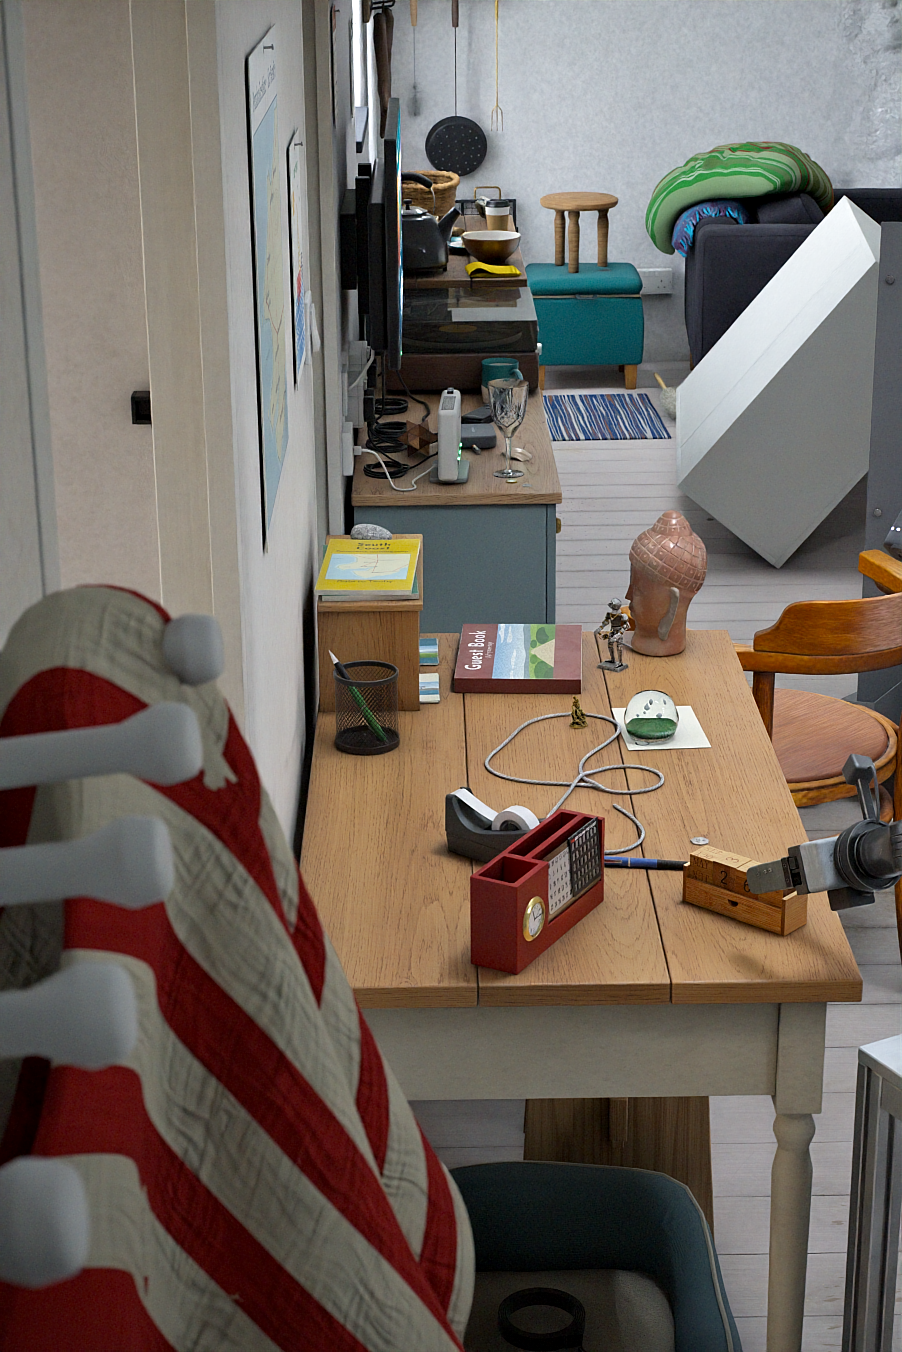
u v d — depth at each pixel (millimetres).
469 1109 3553
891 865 2227
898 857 2204
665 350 8558
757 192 7468
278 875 803
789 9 8157
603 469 7124
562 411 7820
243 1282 793
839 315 5901
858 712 3882
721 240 7356
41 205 1968
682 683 3162
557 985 2340
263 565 2342
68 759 662
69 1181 433
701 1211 3012
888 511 4486
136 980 719
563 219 8148
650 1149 3136
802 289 6464
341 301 4598
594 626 5714
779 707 3907
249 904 758
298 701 2928
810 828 4543
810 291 6339
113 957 706
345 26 5051
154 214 1942
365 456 4816
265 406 2329
